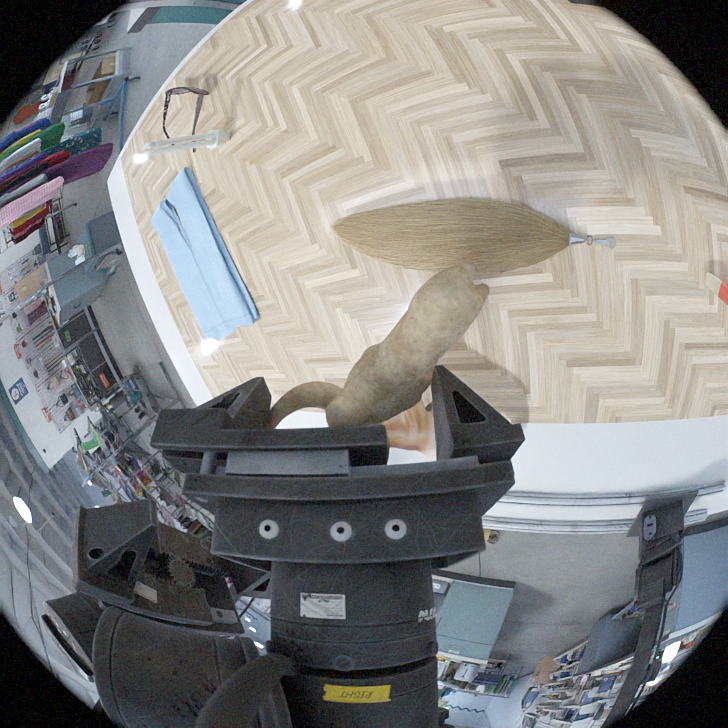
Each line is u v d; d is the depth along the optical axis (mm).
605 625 1543
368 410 131
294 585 74
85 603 87
